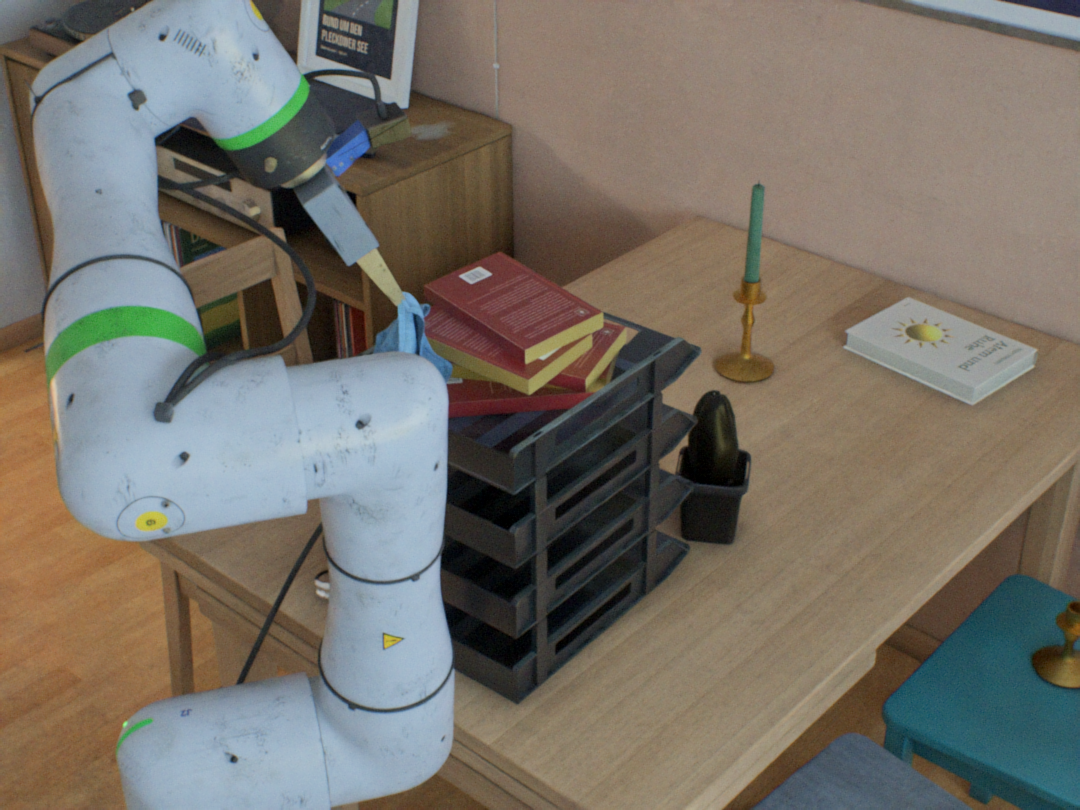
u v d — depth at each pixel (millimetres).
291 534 1969
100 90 1369
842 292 2517
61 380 1158
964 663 2195
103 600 3045
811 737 2704
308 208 1460
